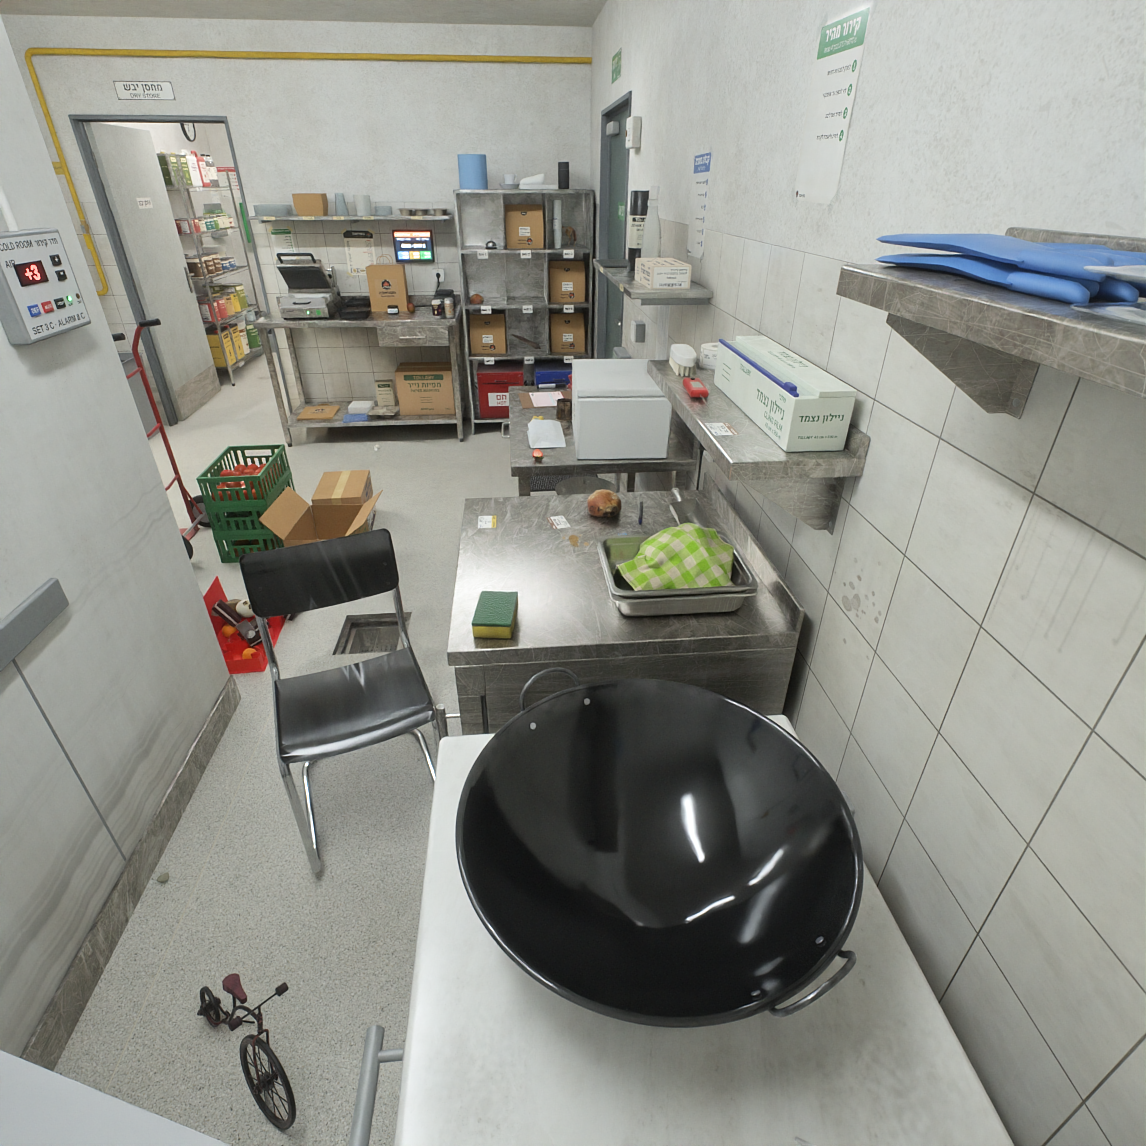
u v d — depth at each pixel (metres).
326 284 4.619
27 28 4.029
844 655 1.287
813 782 0.922
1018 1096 0.870
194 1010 1.579
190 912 1.790
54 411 1.588
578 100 4.473
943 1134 0.694
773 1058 0.754
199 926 1.757
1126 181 0.660
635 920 0.886
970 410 0.901
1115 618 0.695
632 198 2.319
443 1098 0.721
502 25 4.231
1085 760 0.740
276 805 2.098
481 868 0.818
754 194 1.640
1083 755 0.743
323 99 4.342
